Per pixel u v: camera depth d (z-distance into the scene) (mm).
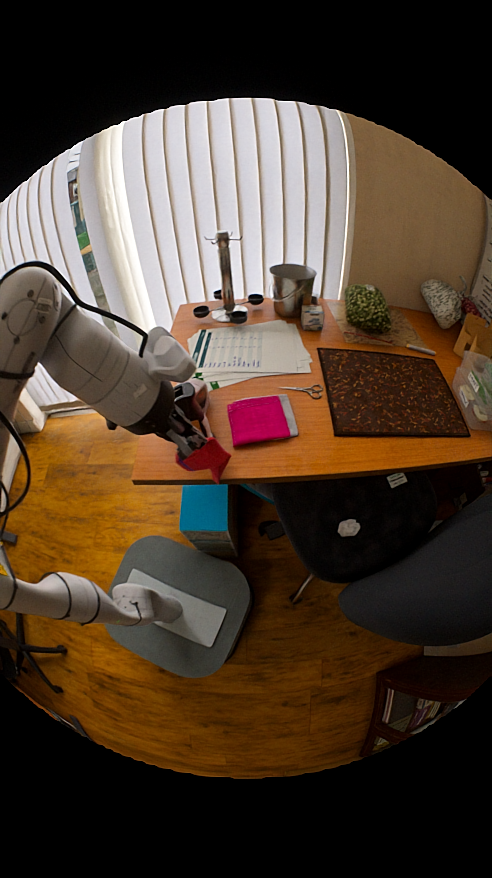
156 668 845
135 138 359
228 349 799
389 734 322
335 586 1056
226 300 866
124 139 338
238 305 945
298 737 577
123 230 743
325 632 936
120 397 245
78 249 781
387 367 737
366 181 539
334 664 836
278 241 866
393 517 695
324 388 701
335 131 362
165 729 604
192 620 749
